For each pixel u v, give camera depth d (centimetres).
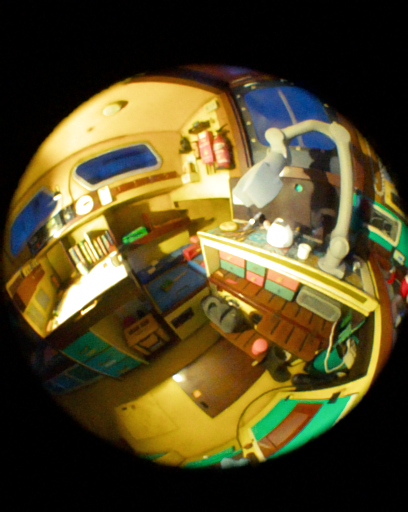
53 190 25.8
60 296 49.6
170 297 81.6
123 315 94.7
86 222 72.2
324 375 34.1
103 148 37.2
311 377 45.0
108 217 98.5
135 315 103.9
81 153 27.2
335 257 23.6
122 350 60.0
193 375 73.1
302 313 47.6
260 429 16.0
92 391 41.4
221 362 79.8
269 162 23.0
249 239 54.4
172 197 127.6
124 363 63.4
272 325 47.9
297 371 55.3
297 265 33.4
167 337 94.1
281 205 52.5
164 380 69.6
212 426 33.8
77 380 36.6
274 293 61.6
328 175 24.7
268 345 62.2
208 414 43.7
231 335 74.1
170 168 81.8
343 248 20.4
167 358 86.9
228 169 61.3
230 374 70.1
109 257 65.5
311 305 45.0
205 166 73.2
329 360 32.3
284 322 47.2
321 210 37.1
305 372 51.3
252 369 69.6
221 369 74.8
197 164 76.7
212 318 77.3
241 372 69.7
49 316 31.6
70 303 42.7
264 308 56.2
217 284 79.1
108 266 69.0
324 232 40.8
